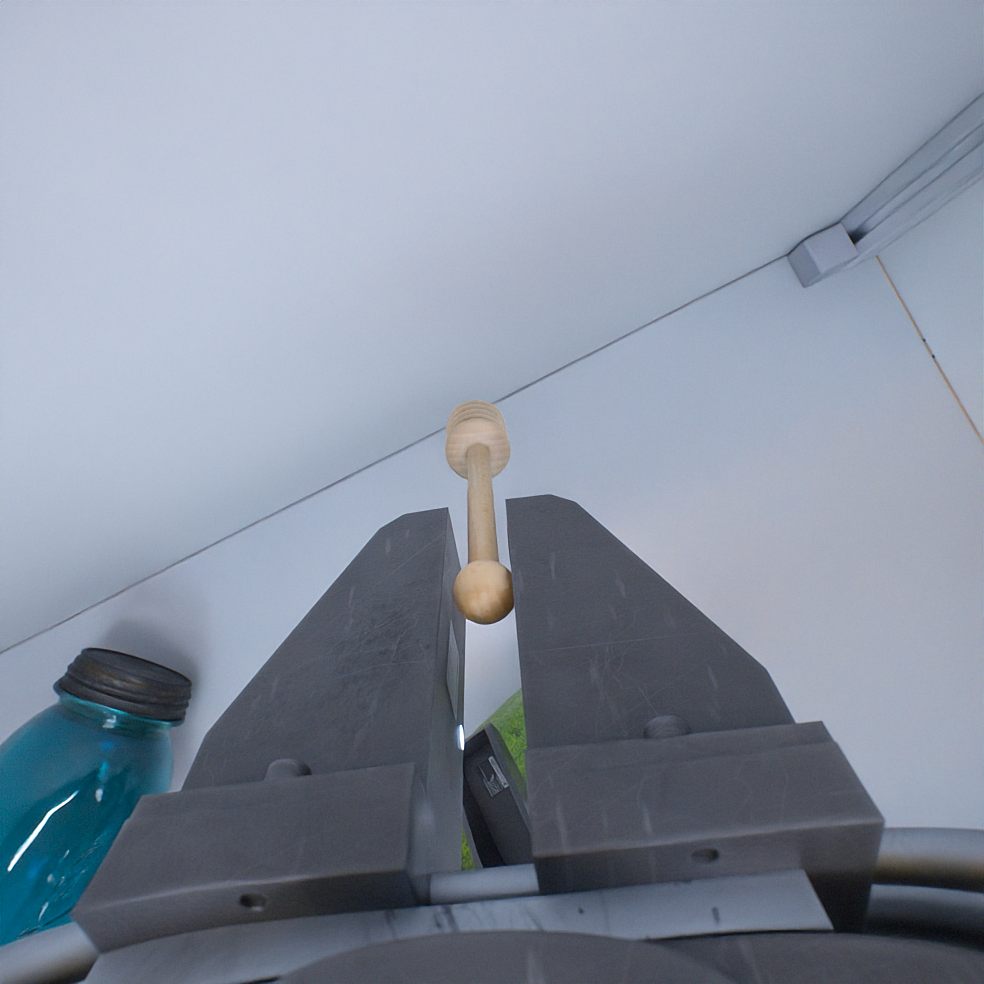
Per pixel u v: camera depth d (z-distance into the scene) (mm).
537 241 218
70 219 111
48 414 168
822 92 215
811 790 63
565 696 87
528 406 440
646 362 441
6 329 130
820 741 68
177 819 71
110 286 132
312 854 65
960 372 426
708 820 62
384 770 73
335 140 124
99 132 98
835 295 443
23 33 86
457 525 436
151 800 74
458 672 117
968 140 336
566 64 136
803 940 57
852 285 444
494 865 224
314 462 358
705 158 219
